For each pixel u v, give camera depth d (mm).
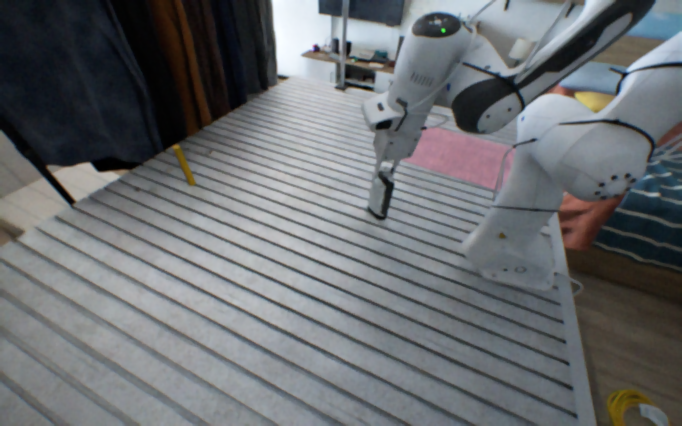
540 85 392
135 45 918
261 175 934
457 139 1153
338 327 574
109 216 761
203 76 1217
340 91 1461
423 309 611
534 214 553
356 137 1128
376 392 495
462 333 577
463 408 484
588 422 480
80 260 658
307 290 630
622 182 398
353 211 821
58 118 949
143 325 558
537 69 374
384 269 681
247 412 475
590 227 1502
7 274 623
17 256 657
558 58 366
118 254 675
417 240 763
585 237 1520
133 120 977
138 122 990
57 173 1497
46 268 639
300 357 530
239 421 456
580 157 418
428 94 466
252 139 1079
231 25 1177
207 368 509
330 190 884
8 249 670
